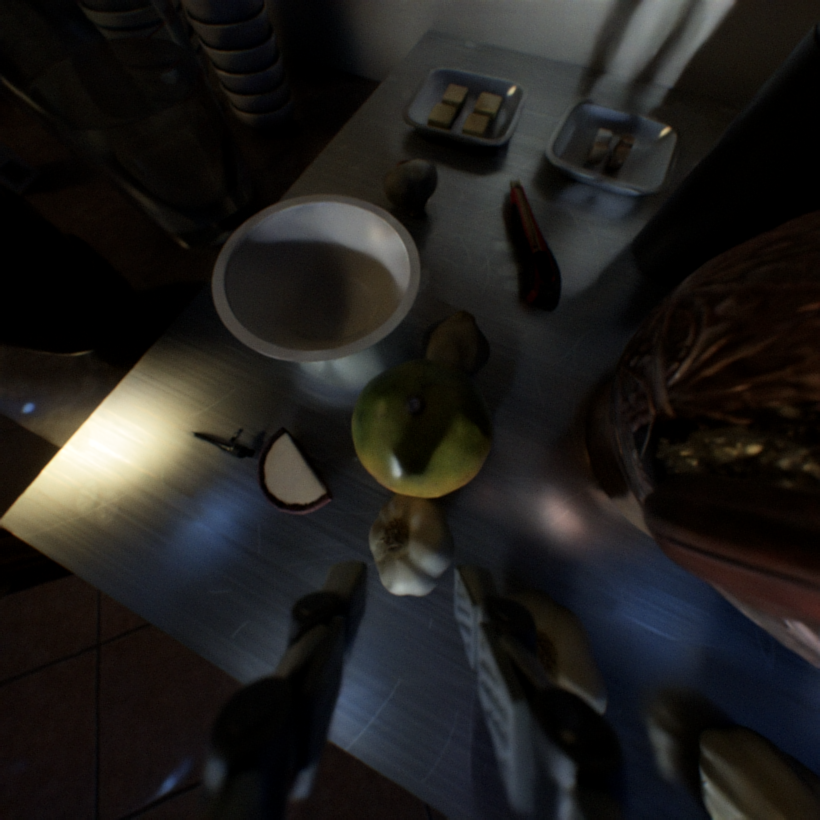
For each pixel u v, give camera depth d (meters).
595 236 0.230
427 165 0.201
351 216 0.175
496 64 0.317
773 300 0.075
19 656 0.806
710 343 0.083
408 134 0.274
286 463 0.155
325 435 0.173
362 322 0.191
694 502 0.065
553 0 0.288
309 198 0.171
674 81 0.301
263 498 0.160
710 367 0.081
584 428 0.175
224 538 0.153
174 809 0.705
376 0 0.342
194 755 0.738
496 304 0.207
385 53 0.383
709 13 0.259
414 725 0.128
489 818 0.118
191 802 0.709
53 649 0.812
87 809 0.704
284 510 0.146
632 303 0.208
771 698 0.132
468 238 0.228
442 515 0.130
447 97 0.274
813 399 0.063
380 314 0.163
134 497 0.160
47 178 0.336
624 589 0.146
